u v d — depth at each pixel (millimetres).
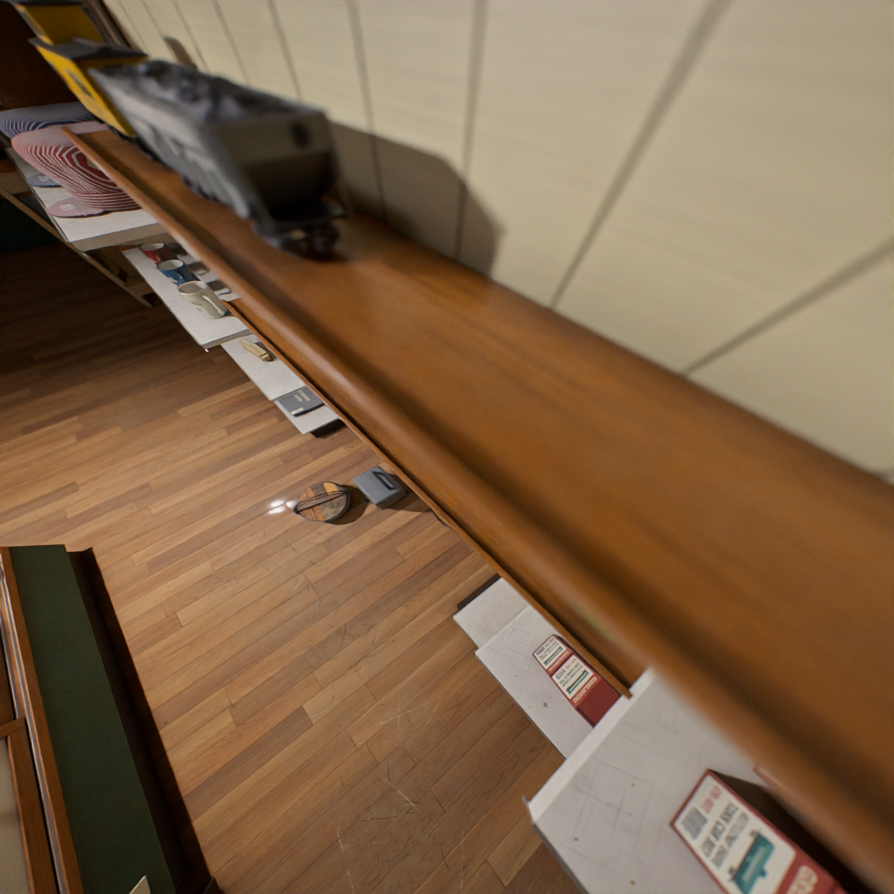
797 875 229
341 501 1267
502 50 114
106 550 1241
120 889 669
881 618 95
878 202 80
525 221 156
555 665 602
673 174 104
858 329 99
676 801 307
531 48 108
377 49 148
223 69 254
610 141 110
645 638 85
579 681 529
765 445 129
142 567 1206
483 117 135
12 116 522
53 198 576
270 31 188
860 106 73
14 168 1363
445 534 1287
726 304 120
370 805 865
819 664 88
